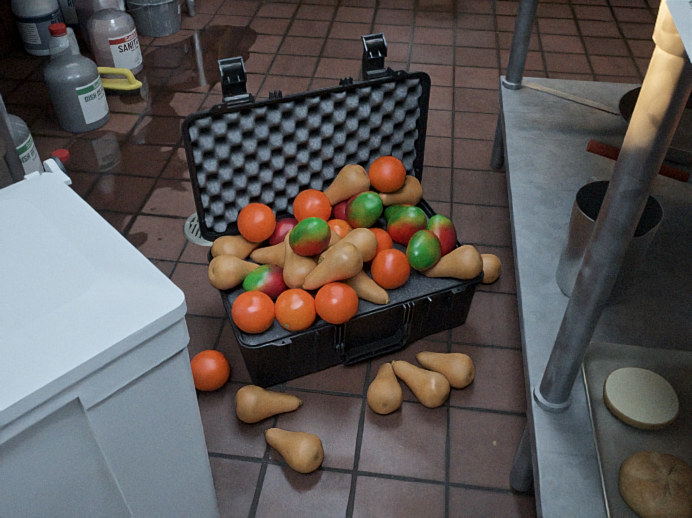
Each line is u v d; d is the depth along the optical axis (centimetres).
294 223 131.4
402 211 127.9
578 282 77.8
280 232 130.3
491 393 124.6
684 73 57.8
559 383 88.5
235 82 116.5
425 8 265.0
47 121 197.9
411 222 127.1
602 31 249.3
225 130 119.6
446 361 123.1
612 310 106.8
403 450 115.5
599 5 268.4
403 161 141.8
